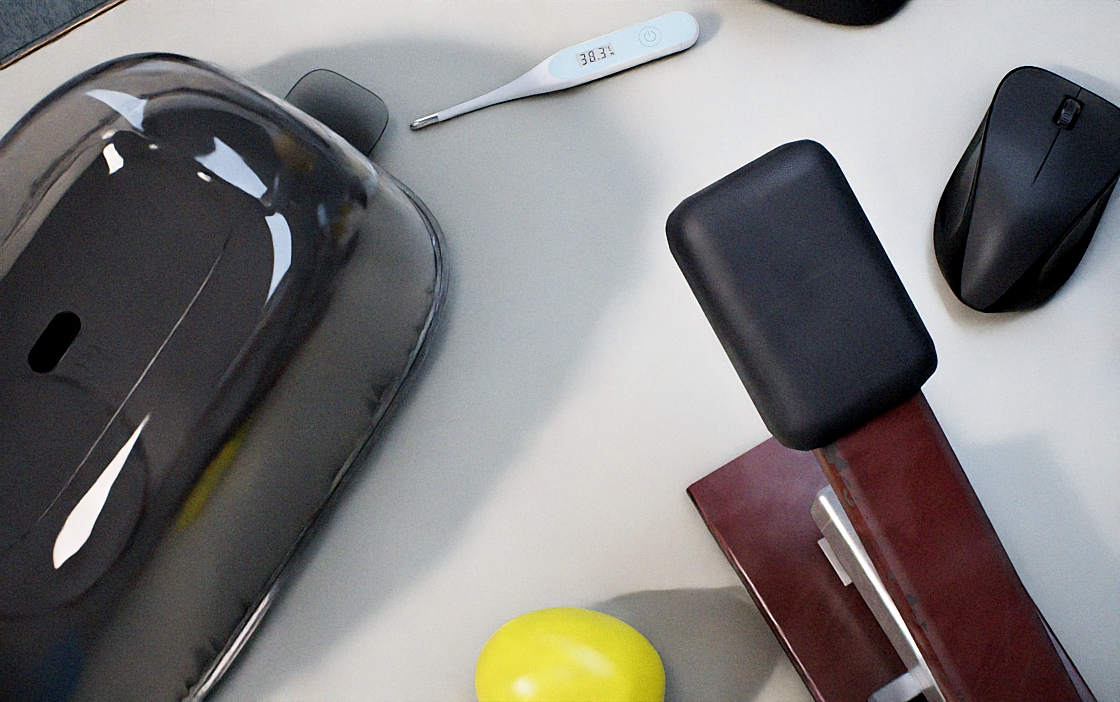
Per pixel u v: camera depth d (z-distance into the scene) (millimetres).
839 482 603
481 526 730
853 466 600
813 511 690
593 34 793
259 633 720
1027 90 754
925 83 781
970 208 732
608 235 765
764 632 714
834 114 778
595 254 763
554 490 734
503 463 738
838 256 590
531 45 793
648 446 738
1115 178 735
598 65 779
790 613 703
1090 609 711
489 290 760
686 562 723
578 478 735
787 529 714
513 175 775
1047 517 723
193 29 801
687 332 752
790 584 707
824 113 779
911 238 760
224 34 800
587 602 720
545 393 746
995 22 789
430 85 789
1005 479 728
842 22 786
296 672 715
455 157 778
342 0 803
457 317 757
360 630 719
